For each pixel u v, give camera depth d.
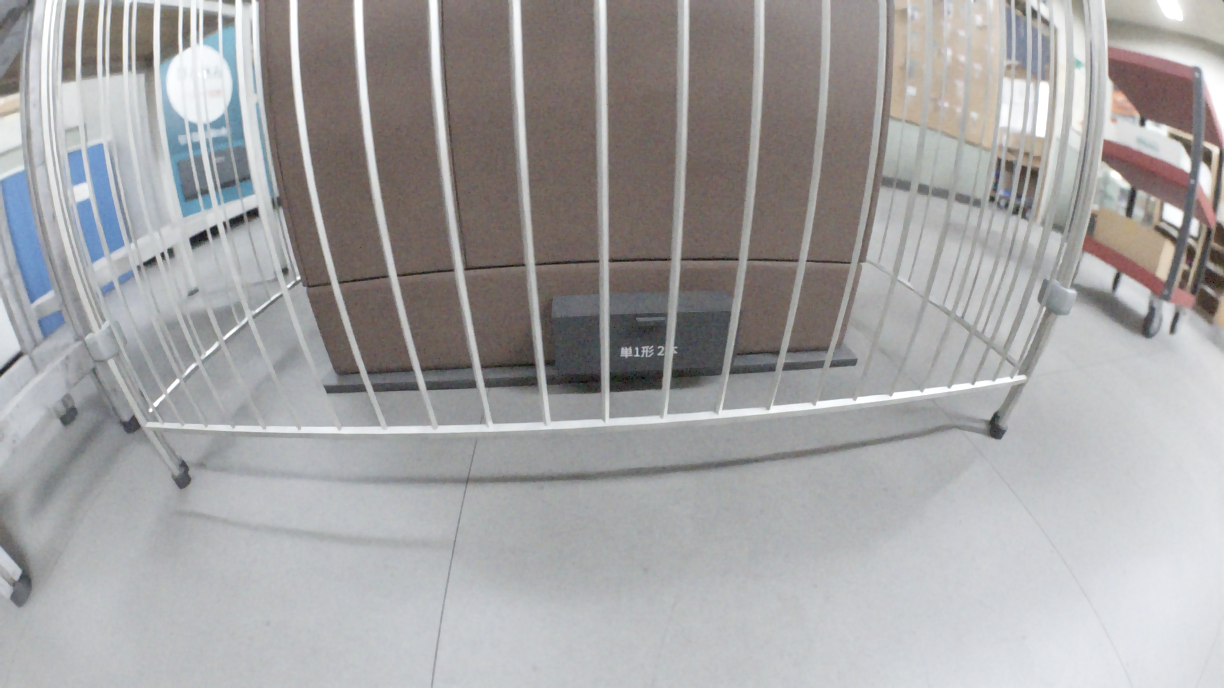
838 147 0.293
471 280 0.341
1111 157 0.475
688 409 0.353
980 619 0.155
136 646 0.114
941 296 0.592
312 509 0.251
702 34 0.244
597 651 0.182
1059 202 2.244
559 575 0.222
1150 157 0.323
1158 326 0.445
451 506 0.265
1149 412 0.261
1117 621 0.096
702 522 0.253
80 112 0.082
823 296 0.372
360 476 0.283
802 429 0.325
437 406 0.360
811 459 0.294
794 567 0.217
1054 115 1.792
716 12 0.234
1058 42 1.373
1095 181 0.148
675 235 0.176
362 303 0.341
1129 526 0.151
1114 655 0.078
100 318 0.168
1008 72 2.654
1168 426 0.224
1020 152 0.149
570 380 0.385
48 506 0.162
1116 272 0.770
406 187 0.292
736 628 0.188
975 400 0.340
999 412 0.295
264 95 0.227
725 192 0.314
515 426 0.229
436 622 0.191
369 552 0.227
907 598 0.183
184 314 0.607
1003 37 0.111
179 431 0.213
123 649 0.106
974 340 0.454
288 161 0.263
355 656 0.165
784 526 0.244
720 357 0.351
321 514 0.248
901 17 1.591
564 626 0.194
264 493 0.257
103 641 0.100
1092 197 0.155
